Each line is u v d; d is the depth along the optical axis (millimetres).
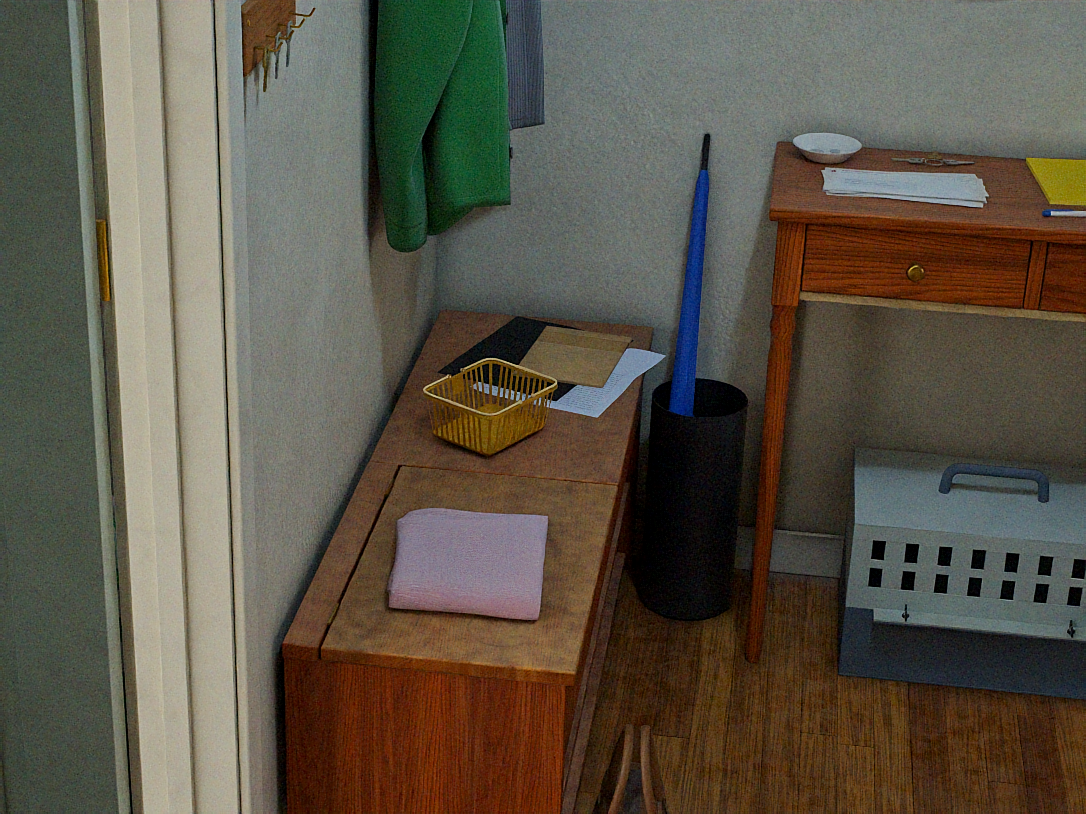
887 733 3280
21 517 2321
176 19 2090
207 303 2216
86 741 2431
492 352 3427
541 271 3564
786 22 3330
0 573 2373
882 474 3469
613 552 3419
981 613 3347
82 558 2325
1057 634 3312
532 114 3297
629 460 3402
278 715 2665
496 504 2944
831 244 3123
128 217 2187
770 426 3266
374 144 2958
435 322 3539
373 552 2807
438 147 2882
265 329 2419
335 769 2669
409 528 2806
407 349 3372
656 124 3429
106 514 2314
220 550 2342
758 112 3397
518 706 2592
